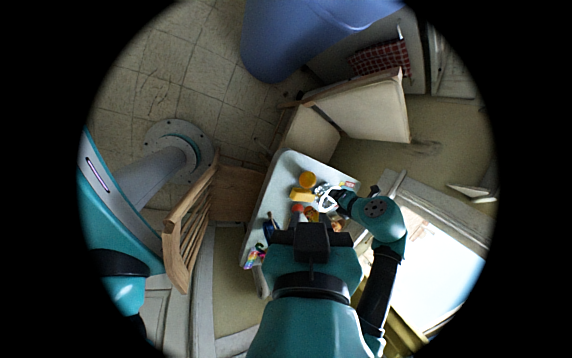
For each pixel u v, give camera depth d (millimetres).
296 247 82
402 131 361
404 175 512
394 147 602
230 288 581
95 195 104
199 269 578
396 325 301
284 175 379
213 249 766
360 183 697
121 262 145
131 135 492
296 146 641
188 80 538
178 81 511
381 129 431
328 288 61
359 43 391
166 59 413
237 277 665
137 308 137
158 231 648
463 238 292
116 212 142
